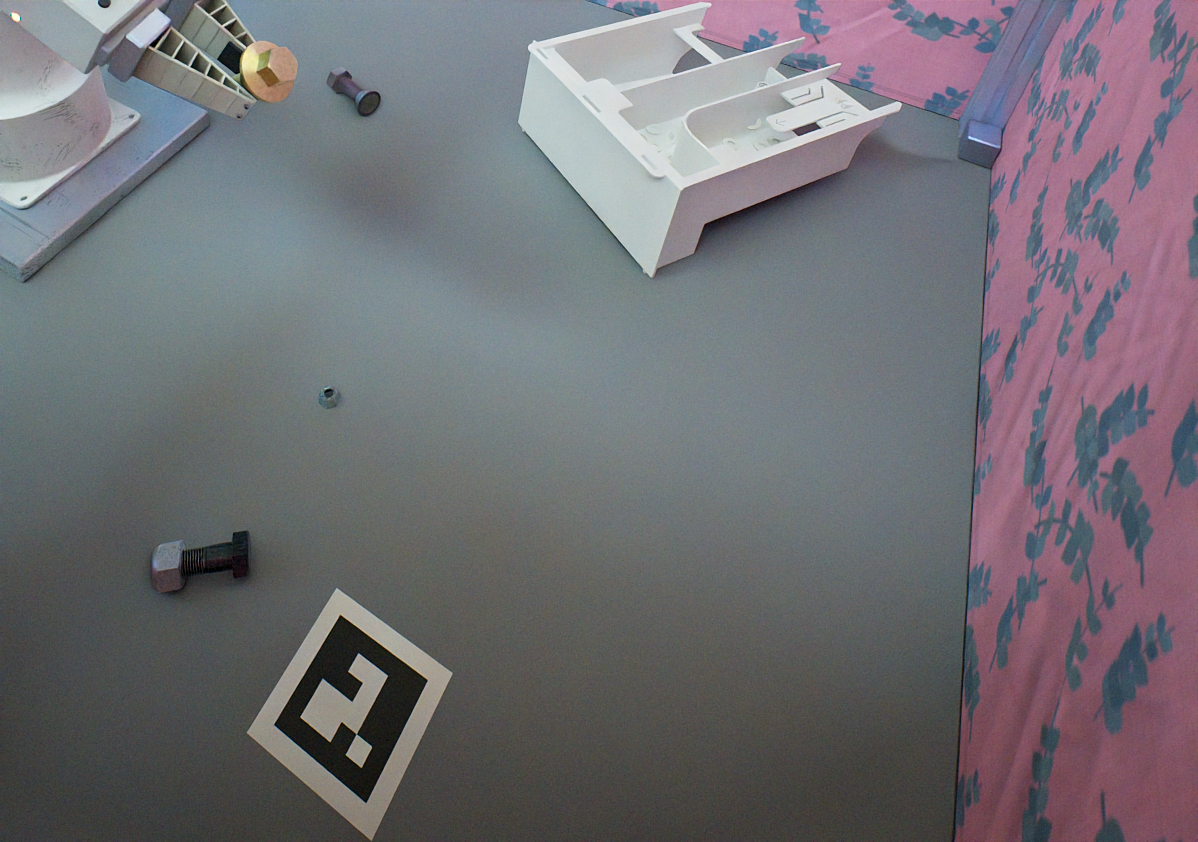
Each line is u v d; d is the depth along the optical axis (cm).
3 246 65.8
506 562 50.2
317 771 42.3
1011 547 45.8
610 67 80.8
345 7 96.3
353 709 44.4
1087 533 38.4
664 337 62.7
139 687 44.9
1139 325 40.2
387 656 46.3
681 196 63.3
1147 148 46.1
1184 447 33.3
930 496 53.9
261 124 80.3
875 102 85.0
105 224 70.1
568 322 63.6
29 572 49.2
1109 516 37.0
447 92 84.7
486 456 55.3
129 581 48.9
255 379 59.3
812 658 46.7
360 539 51.0
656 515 52.6
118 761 42.5
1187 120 42.6
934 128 82.1
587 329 63.1
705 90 77.0
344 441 55.9
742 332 63.2
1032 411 49.3
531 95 77.2
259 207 72.0
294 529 51.4
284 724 43.8
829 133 68.1
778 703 45.0
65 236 67.6
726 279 67.1
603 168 69.3
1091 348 44.5
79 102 70.3
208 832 40.4
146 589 48.6
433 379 59.6
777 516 52.7
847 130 70.4
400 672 45.7
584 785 42.1
